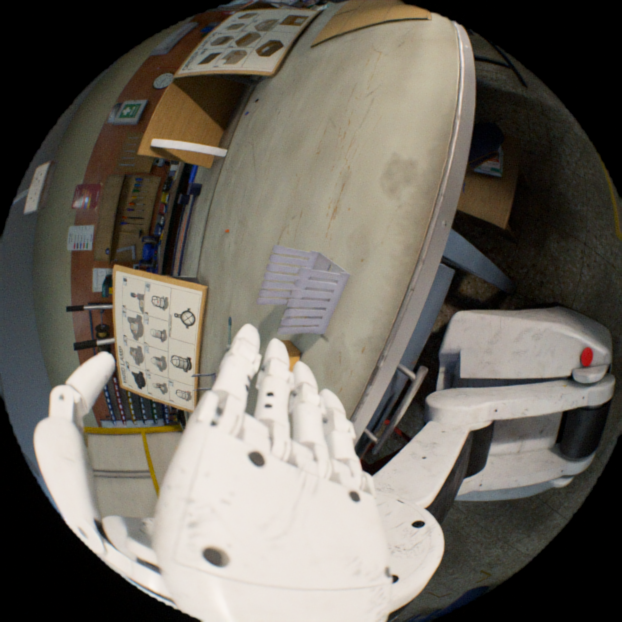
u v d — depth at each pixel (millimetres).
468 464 360
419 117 175
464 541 686
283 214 352
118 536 68
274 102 414
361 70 221
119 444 1046
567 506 261
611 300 353
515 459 366
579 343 309
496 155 470
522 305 705
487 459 384
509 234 646
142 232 2400
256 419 94
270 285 276
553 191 527
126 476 847
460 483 316
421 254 191
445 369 647
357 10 176
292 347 318
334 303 263
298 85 343
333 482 78
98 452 893
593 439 176
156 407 3429
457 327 574
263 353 389
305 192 312
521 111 497
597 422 181
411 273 199
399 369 349
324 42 282
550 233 582
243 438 69
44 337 1851
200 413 68
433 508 187
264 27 320
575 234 484
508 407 345
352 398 247
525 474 292
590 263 440
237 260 481
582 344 302
